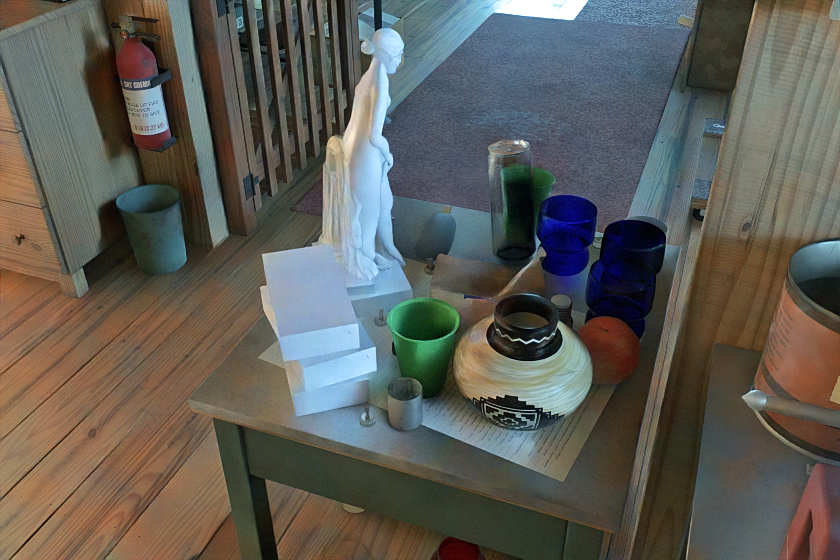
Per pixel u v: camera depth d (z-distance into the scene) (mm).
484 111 3644
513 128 3490
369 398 967
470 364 877
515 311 907
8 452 1962
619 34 4518
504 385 850
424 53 4301
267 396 979
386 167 1029
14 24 2053
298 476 1017
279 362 1031
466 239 1274
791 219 827
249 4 2507
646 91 3826
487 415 874
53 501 1838
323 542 1424
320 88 3092
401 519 988
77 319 2396
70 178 2345
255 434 1002
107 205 2514
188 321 2384
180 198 2647
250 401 972
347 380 947
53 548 1734
